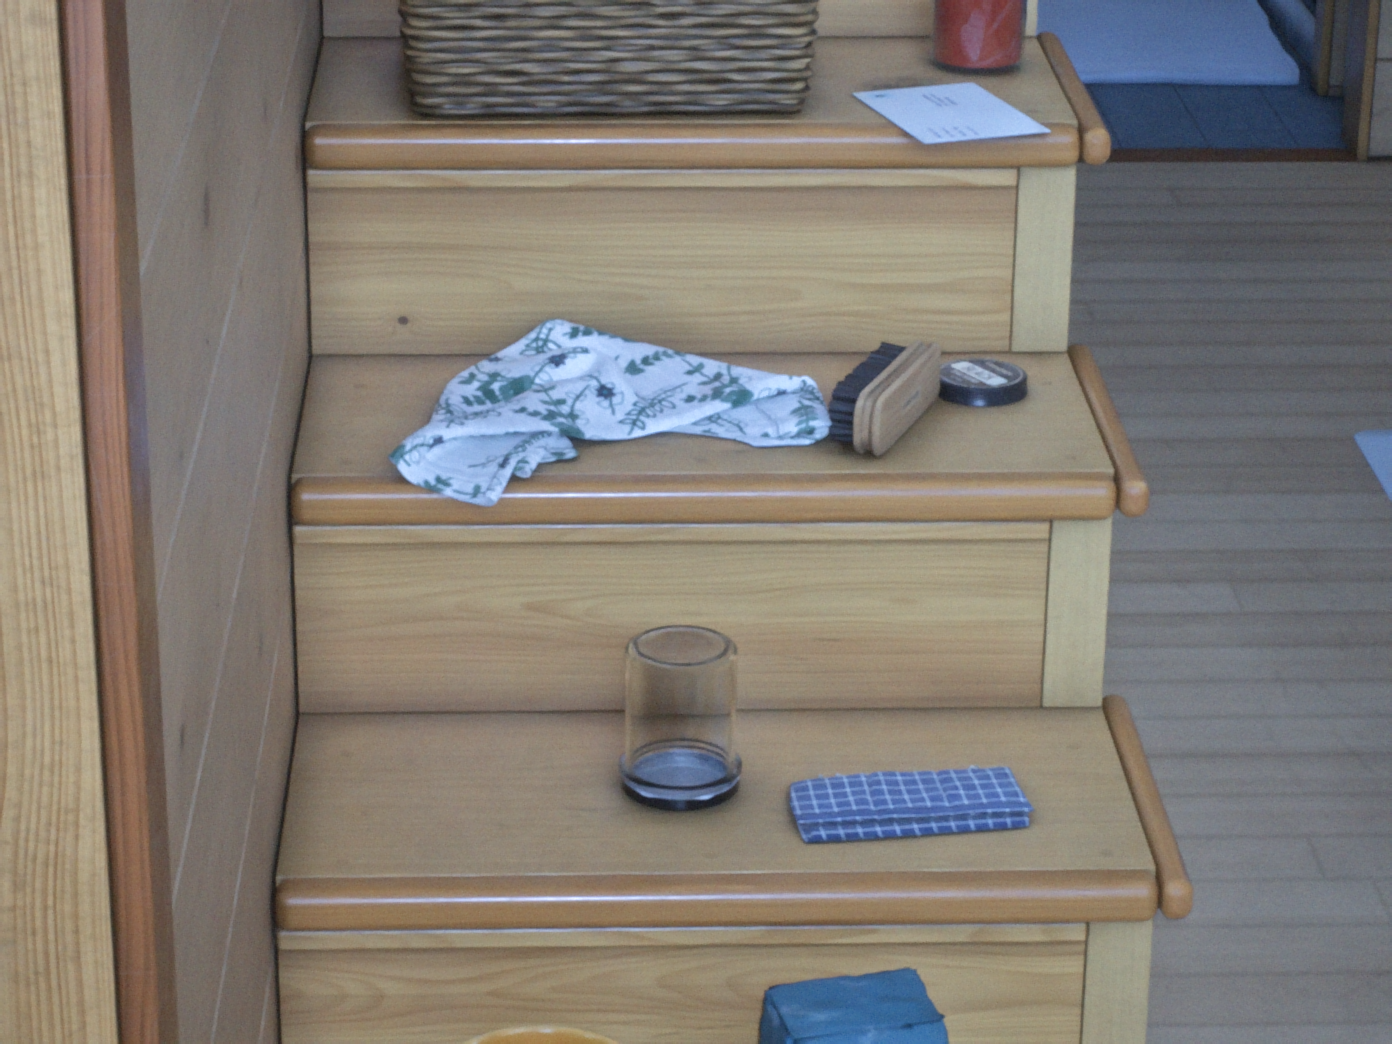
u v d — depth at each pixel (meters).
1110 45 6.657
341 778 2.561
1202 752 3.914
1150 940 2.461
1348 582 4.356
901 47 2.987
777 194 2.794
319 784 2.552
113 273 1.432
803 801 2.512
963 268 2.823
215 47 2.056
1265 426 4.852
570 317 2.825
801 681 2.666
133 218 1.482
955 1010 2.478
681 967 2.456
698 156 2.757
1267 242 5.608
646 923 2.419
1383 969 3.472
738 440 2.665
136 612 1.489
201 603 1.948
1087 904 2.426
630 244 2.804
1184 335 5.195
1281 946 3.513
